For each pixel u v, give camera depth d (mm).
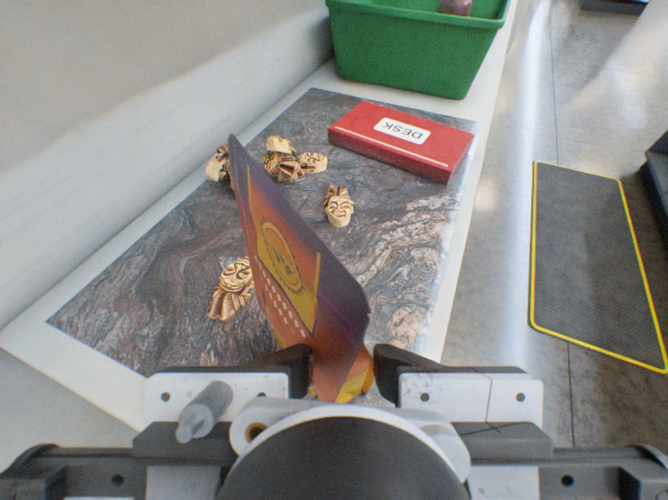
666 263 1538
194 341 317
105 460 73
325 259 93
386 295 356
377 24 612
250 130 587
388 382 131
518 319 1329
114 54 344
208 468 71
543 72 3077
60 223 349
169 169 465
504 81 2924
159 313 337
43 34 283
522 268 1505
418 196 468
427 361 124
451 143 510
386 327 330
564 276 1465
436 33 584
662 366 1198
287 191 472
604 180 1946
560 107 2598
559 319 1319
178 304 345
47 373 297
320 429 51
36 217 326
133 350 310
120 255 388
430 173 482
